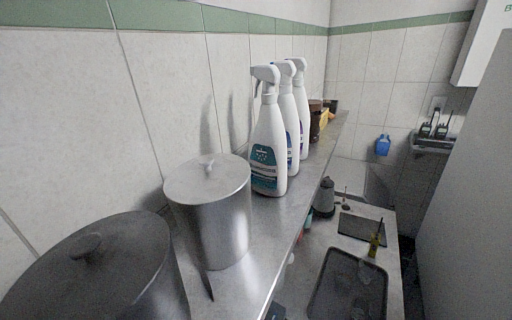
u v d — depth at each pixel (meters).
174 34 0.381
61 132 0.261
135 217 0.256
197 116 0.468
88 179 0.297
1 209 0.228
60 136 0.261
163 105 0.386
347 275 0.892
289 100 0.496
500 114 0.662
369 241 1.029
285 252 0.370
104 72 0.292
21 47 0.221
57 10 0.240
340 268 0.922
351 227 1.113
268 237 0.402
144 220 0.250
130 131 0.339
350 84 1.543
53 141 0.256
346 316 0.760
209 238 0.308
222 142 0.569
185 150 0.453
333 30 1.458
